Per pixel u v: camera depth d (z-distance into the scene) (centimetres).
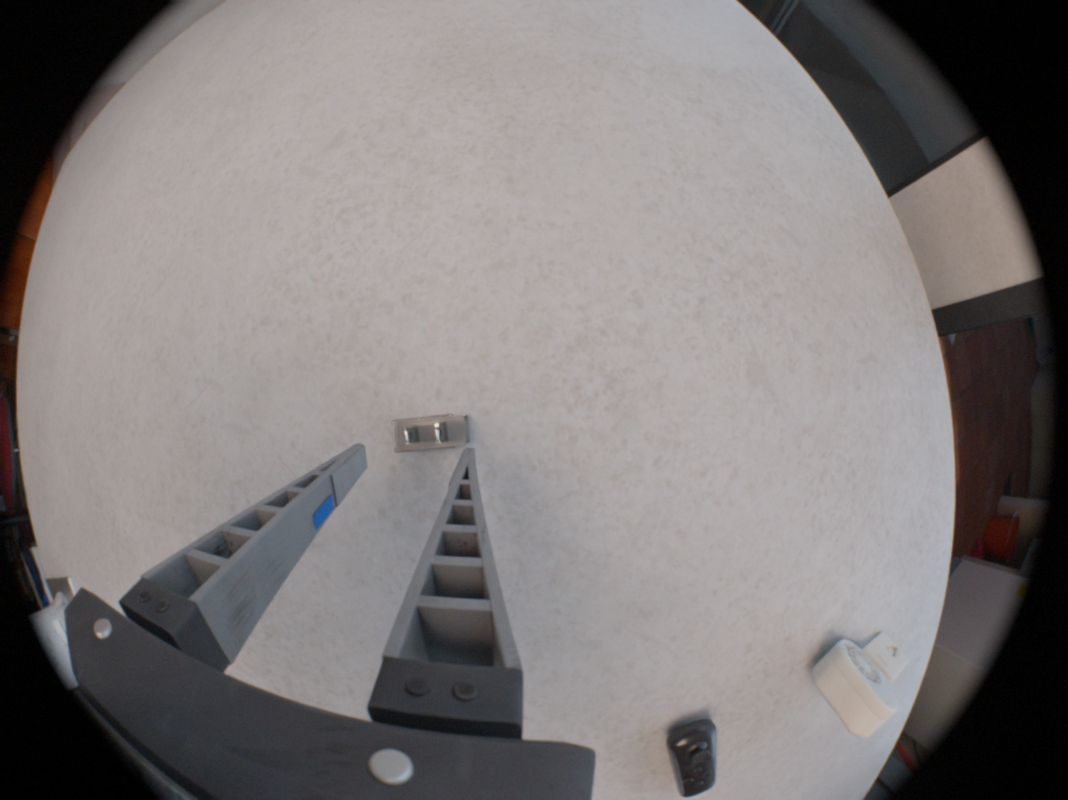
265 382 23.3
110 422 23.2
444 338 23.3
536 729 22.6
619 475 23.1
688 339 23.4
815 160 23.8
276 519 10.4
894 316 23.5
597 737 22.6
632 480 23.1
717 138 23.8
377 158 23.7
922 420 23.2
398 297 23.4
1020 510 70.8
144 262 23.6
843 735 22.2
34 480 22.9
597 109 23.8
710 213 23.6
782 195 23.7
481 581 9.4
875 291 23.5
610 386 23.3
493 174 23.7
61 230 24.0
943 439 23.2
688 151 23.8
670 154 23.7
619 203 23.6
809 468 23.1
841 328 23.4
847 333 23.4
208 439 23.2
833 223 23.7
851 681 16.6
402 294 23.4
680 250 23.5
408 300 23.4
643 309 23.4
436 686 5.6
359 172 23.7
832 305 23.5
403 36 24.2
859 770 21.8
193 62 24.6
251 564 8.7
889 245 23.7
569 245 23.5
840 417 23.2
